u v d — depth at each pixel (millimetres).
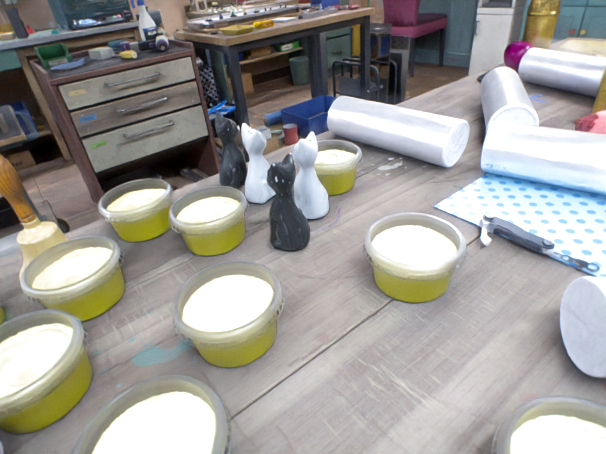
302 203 515
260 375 332
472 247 445
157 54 1562
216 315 339
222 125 565
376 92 2326
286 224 451
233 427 297
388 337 353
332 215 529
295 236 456
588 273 394
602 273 388
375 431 284
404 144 615
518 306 367
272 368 337
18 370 311
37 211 1702
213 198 518
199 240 460
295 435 287
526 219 475
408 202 537
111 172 1989
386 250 393
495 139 531
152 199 535
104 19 2665
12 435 309
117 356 364
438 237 402
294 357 344
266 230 514
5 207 1784
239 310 342
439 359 329
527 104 605
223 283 374
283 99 3651
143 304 420
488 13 3159
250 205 573
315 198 506
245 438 289
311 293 409
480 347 334
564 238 439
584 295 300
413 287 366
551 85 857
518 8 3033
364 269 432
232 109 3061
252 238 502
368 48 2118
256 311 338
